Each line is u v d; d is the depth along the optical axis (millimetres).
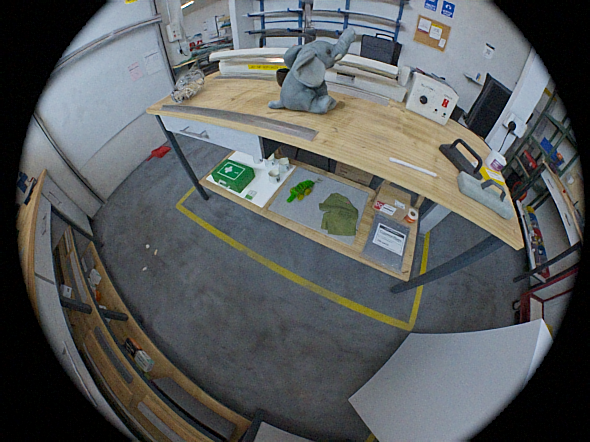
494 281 949
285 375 733
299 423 548
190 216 1301
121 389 252
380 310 942
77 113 686
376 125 480
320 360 787
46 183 493
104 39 476
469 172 357
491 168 407
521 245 250
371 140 429
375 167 378
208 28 4242
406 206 991
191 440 209
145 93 1342
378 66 489
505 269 990
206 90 691
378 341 834
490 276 981
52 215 521
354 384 691
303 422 553
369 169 391
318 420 560
